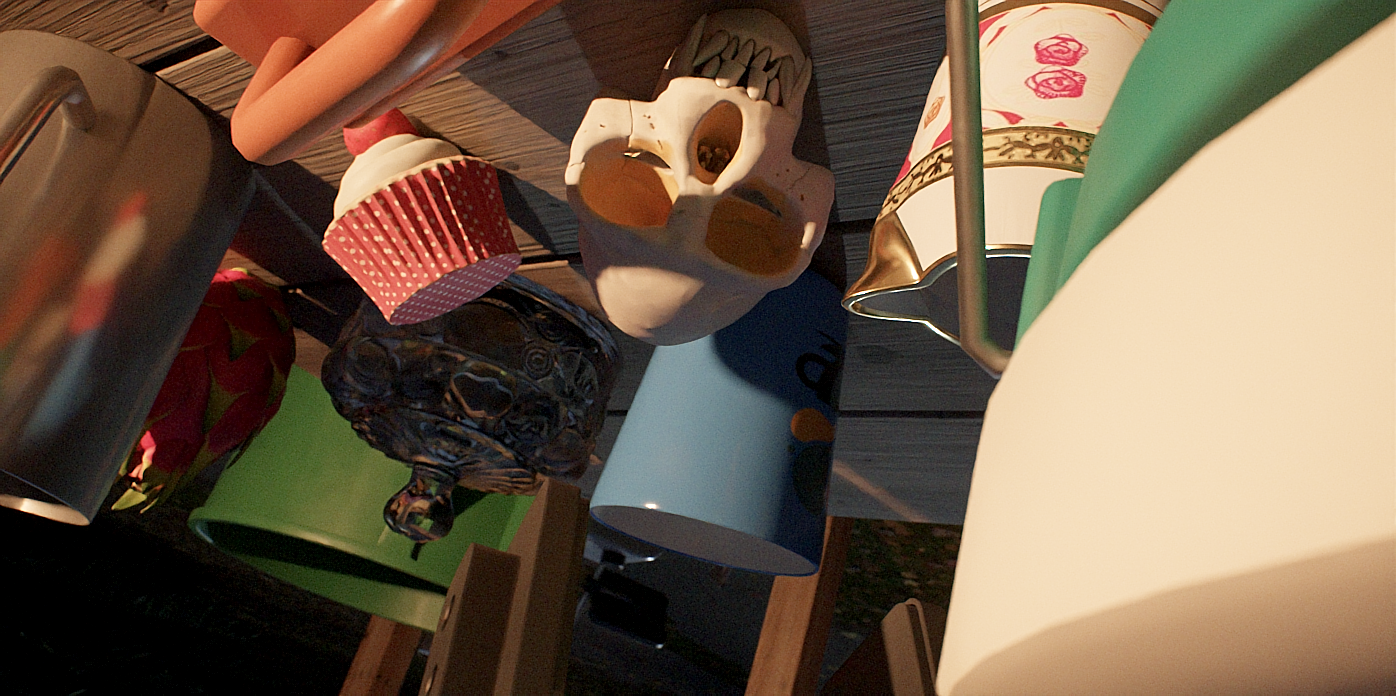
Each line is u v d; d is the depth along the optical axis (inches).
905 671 6.38
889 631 6.72
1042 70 8.90
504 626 5.45
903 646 6.50
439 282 14.51
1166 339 2.08
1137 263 2.34
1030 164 8.39
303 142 10.20
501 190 16.57
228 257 22.04
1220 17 2.77
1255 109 2.64
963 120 4.74
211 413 20.38
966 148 4.78
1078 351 2.50
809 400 14.89
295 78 9.52
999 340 10.24
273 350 21.57
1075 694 2.60
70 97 13.98
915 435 20.66
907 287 9.19
